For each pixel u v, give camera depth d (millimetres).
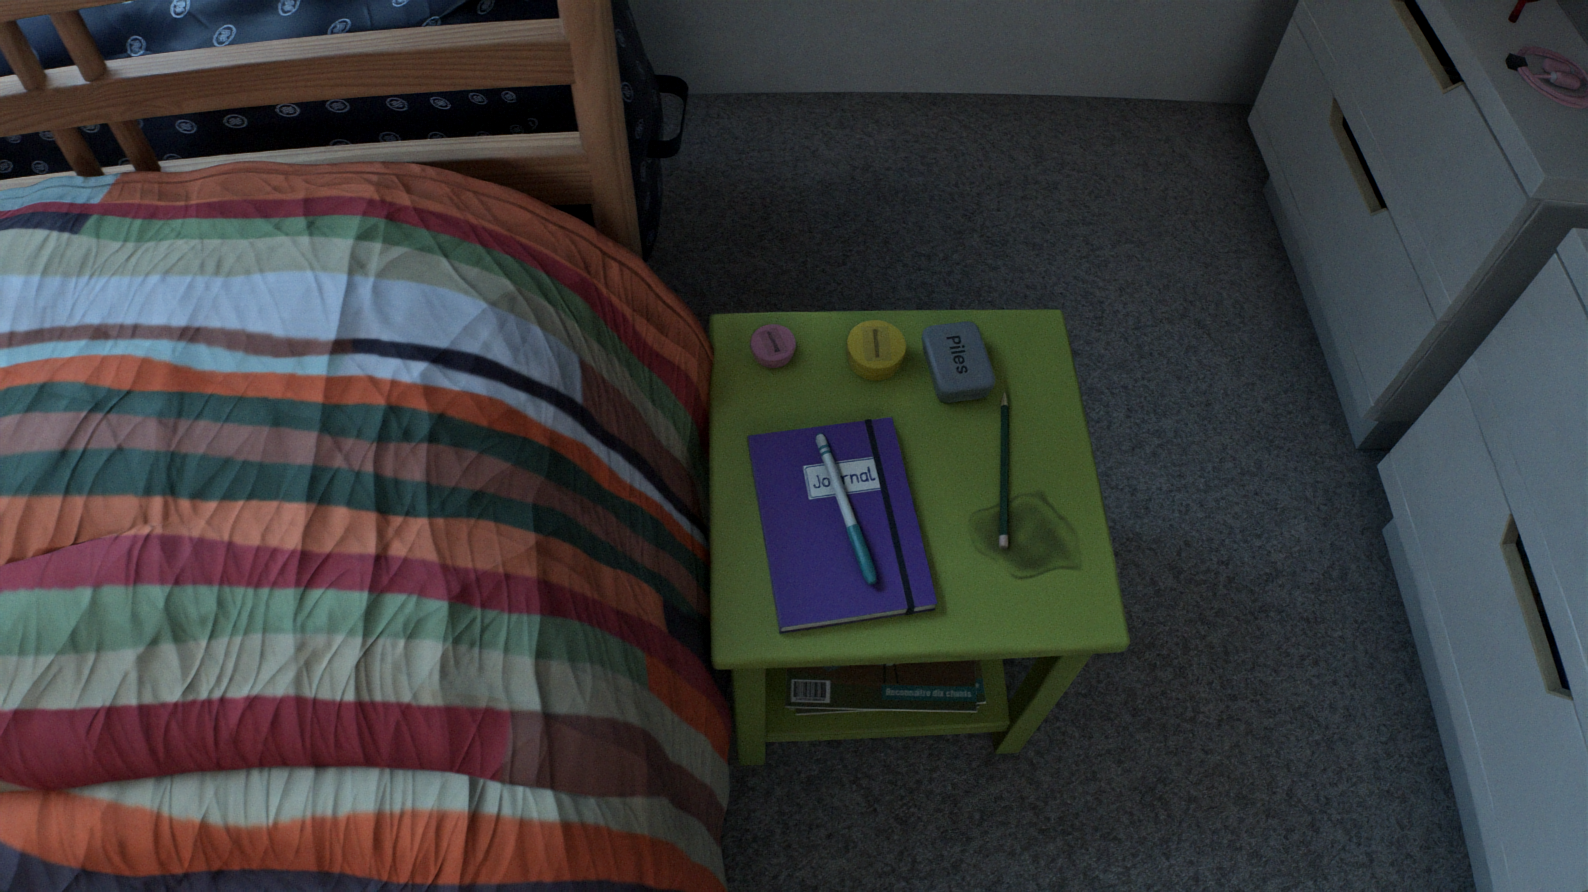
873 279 1550
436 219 761
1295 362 1501
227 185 746
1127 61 1707
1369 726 1226
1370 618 1299
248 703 609
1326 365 1500
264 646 614
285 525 637
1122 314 1533
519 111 984
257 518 635
